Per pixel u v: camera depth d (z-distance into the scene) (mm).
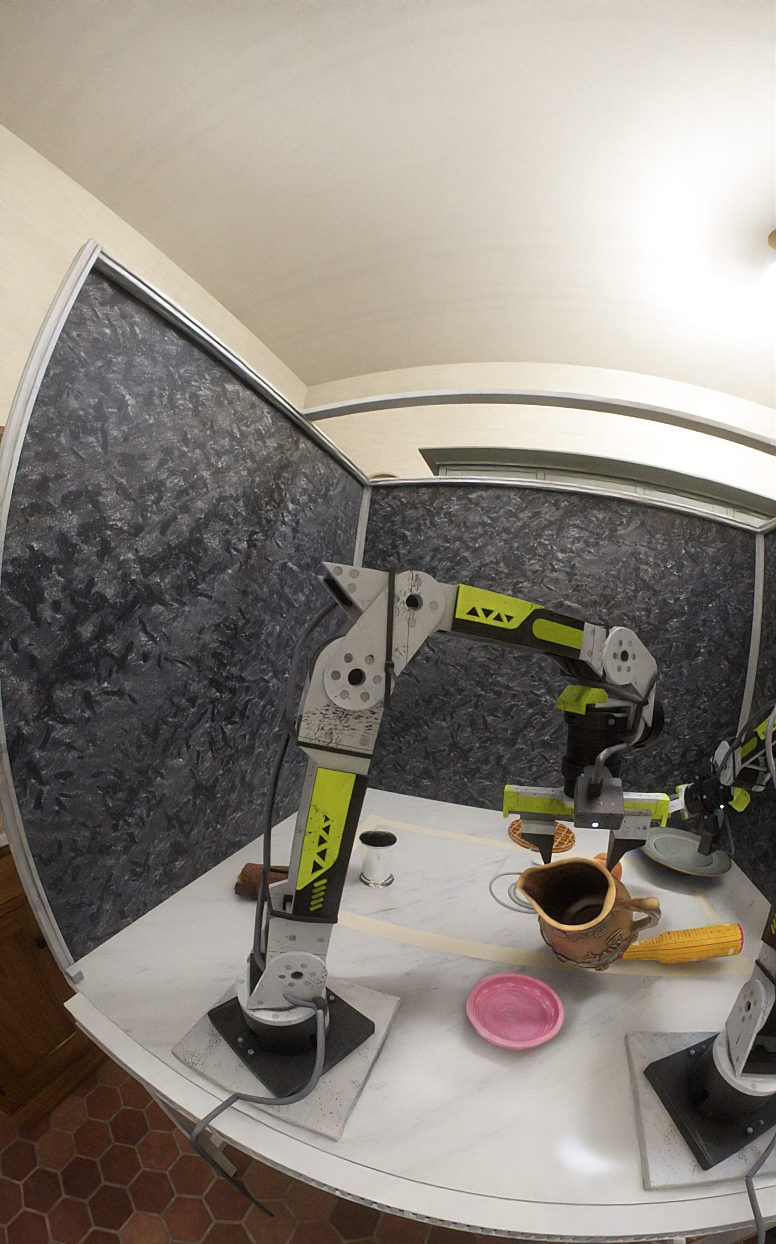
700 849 562
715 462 1237
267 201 394
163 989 347
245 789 728
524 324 1062
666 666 907
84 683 348
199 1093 236
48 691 298
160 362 278
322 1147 216
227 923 505
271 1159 193
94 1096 560
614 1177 185
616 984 455
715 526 784
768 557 726
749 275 435
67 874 331
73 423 218
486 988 437
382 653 249
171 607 470
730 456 1203
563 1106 274
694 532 806
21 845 260
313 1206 492
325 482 782
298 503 709
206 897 551
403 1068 322
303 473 691
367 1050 329
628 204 359
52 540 256
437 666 1052
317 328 1119
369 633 242
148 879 478
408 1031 376
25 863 263
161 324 243
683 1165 173
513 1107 277
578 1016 402
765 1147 158
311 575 835
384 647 249
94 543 313
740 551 779
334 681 242
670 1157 185
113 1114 539
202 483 450
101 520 311
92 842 375
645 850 776
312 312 1004
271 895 320
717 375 1009
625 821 373
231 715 659
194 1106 220
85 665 345
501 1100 286
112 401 249
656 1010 396
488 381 1413
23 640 254
